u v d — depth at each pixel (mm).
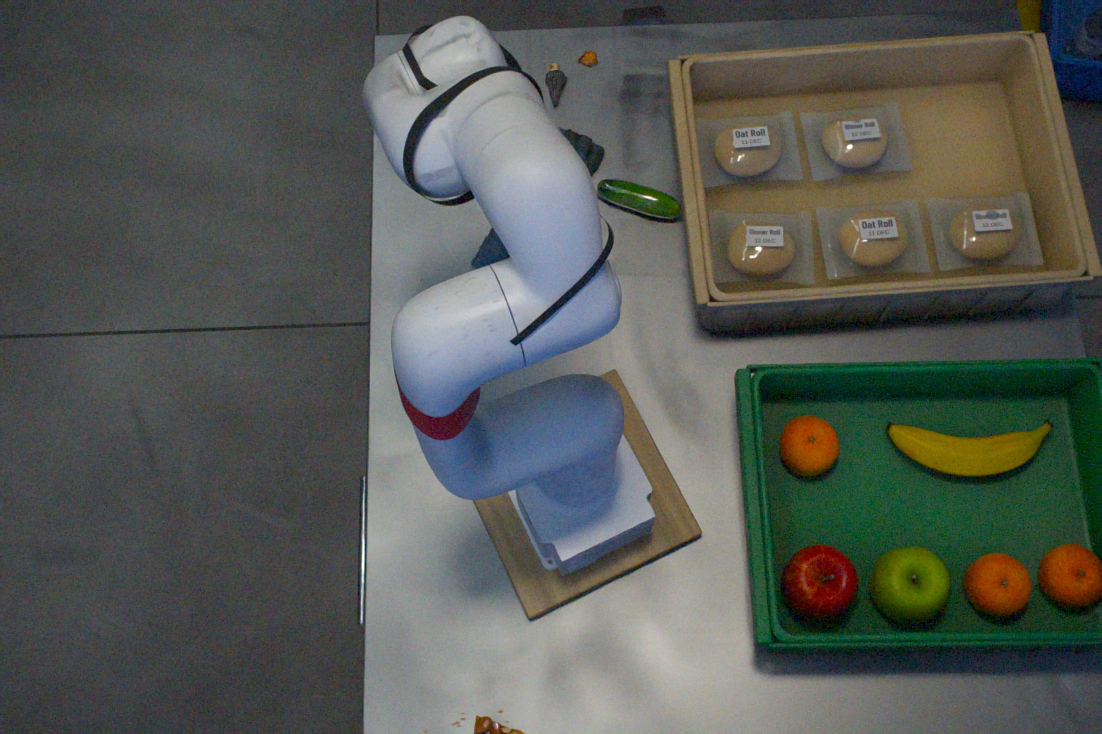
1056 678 1283
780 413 1370
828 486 1341
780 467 1348
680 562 1327
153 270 2397
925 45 1431
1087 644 1211
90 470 2260
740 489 1354
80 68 2555
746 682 1283
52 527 2224
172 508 2234
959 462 1315
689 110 1403
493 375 915
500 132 887
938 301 1358
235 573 2192
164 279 2390
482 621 1307
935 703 1275
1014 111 1480
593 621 1306
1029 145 1443
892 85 1501
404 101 968
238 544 2210
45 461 2266
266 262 2401
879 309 1377
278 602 2174
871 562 1312
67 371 2326
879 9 2588
